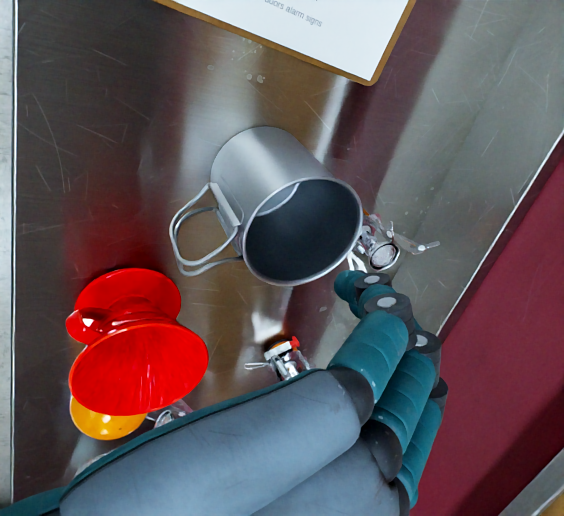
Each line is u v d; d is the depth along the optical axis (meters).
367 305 0.142
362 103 0.442
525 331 0.472
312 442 0.098
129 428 0.476
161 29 0.343
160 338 0.462
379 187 0.512
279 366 0.568
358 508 0.105
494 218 0.480
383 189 0.515
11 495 0.587
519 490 0.472
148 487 0.086
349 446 0.105
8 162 1.218
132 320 0.392
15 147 0.353
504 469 0.488
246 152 0.385
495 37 0.454
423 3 0.406
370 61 0.415
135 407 0.440
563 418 0.436
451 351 0.554
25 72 0.327
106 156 0.382
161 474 0.088
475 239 0.500
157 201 0.423
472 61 0.460
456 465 0.543
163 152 0.398
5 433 1.772
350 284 0.166
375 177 0.501
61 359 0.488
